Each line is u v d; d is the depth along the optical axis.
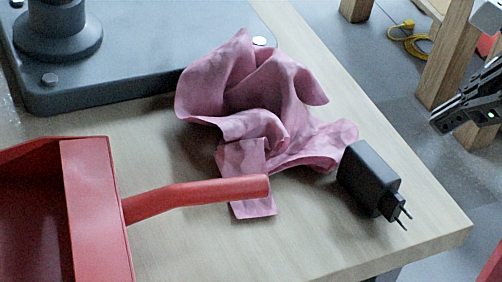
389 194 0.725
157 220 0.713
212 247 0.699
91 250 0.604
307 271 0.695
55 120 0.794
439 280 1.837
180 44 0.871
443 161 2.168
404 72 2.469
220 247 0.700
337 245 0.723
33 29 0.816
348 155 0.751
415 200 0.785
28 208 0.697
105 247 0.609
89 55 0.831
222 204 0.741
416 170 0.820
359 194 0.754
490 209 2.050
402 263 0.757
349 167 0.755
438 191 0.800
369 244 0.730
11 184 0.716
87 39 0.827
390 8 2.757
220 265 0.685
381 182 0.720
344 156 0.758
